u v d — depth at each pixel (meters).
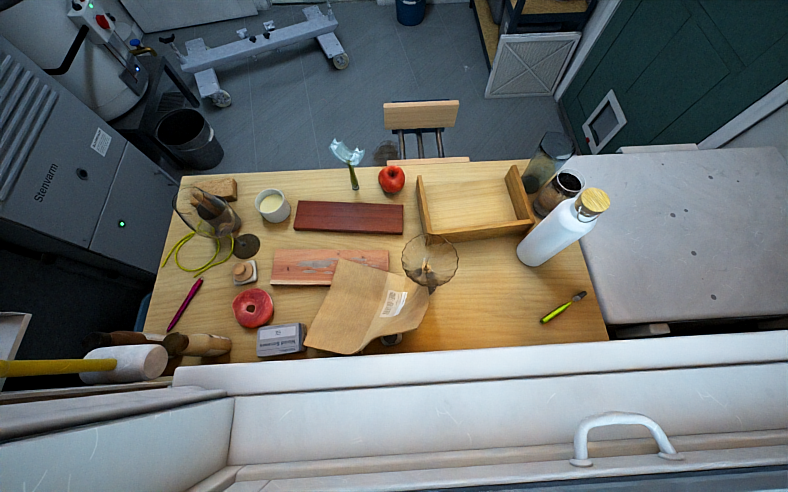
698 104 1.176
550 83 2.060
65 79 1.351
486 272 0.720
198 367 0.390
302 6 2.533
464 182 0.806
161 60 1.762
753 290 0.732
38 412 0.200
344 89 2.163
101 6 2.061
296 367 0.389
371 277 0.688
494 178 0.822
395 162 0.844
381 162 1.915
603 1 1.635
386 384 0.381
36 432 0.177
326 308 0.659
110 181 1.233
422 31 2.405
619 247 0.776
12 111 0.919
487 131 2.011
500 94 2.105
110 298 1.388
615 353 0.394
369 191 0.807
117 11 2.186
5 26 1.141
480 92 2.148
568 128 1.998
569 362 0.390
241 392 0.378
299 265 0.708
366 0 2.557
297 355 0.649
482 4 2.376
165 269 0.725
